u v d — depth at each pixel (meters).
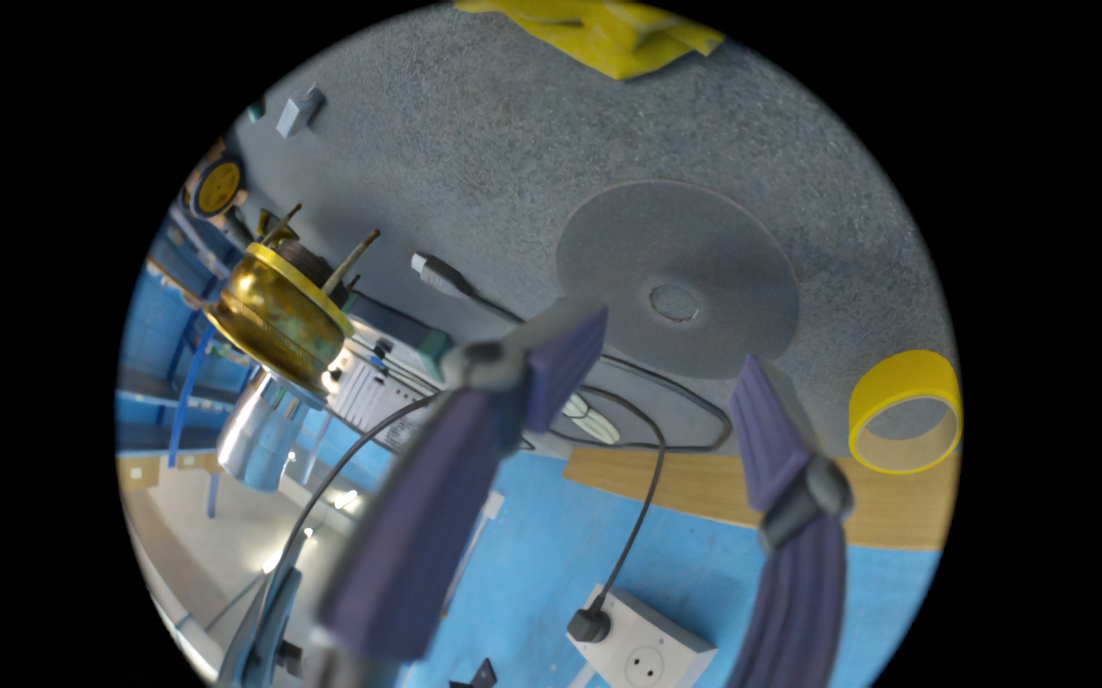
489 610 0.496
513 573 0.505
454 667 0.457
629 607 0.205
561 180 0.072
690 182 0.050
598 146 0.053
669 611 0.201
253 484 0.112
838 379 0.070
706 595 0.179
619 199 0.069
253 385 0.114
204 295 0.504
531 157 0.065
